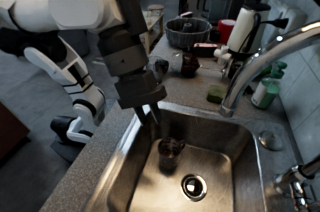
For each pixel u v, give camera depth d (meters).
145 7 4.760
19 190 1.193
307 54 0.485
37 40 0.704
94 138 0.467
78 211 0.339
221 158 0.605
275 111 0.546
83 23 0.267
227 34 0.884
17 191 1.188
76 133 1.153
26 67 2.396
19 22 0.332
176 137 0.635
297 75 0.514
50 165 1.330
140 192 0.520
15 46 0.709
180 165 0.585
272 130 0.487
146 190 0.525
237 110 0.549
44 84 2.104
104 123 0.507
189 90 0.624
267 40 0.831
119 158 0.421
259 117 0.527
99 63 2.475
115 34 0.283
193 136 0.603
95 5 0.248
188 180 0.547
